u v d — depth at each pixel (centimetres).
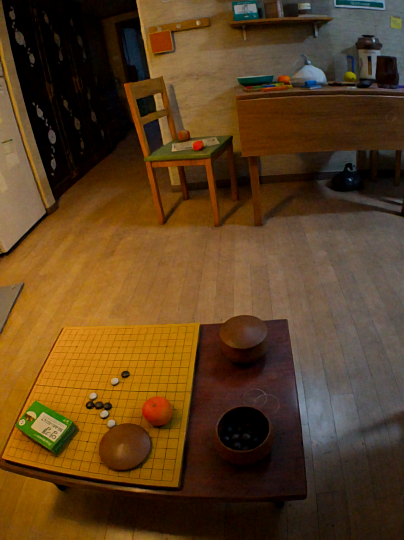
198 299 139.7
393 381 90.5
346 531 57.9
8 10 185.3
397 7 153.1
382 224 169.0
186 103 210.7
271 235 175.0
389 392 87.6
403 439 74.0
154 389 72.9
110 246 191.9
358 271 138.6
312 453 77.6
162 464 57.1
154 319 133.1
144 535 64.4
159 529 65.6
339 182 209.9
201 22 176.3
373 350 102.3
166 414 62.9
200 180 243.1
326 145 148.8
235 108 210.4
